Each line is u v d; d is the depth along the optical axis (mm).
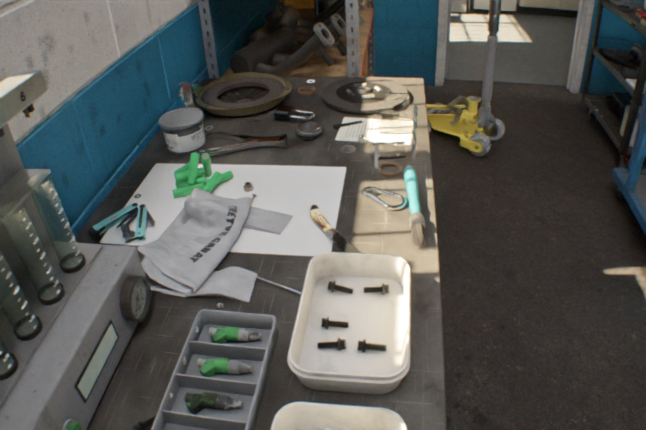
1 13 746
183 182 1078
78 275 697
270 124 1318
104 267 719
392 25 3542
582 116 3292
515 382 1661
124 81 1186
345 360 702
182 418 612
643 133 2080
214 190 1075
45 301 644
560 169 2749
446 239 2311
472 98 2871
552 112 3349
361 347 703
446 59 3773
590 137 3045
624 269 2065
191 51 1586
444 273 2131
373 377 626
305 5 2602
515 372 1695
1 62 759
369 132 1254
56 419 546
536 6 5378
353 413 593
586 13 3244
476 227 2369
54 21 890
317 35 1561
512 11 5596
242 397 657
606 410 1523
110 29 1103
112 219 984
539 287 2023
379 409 583
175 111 1239
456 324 1898
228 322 758
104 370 662
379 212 985
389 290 801
